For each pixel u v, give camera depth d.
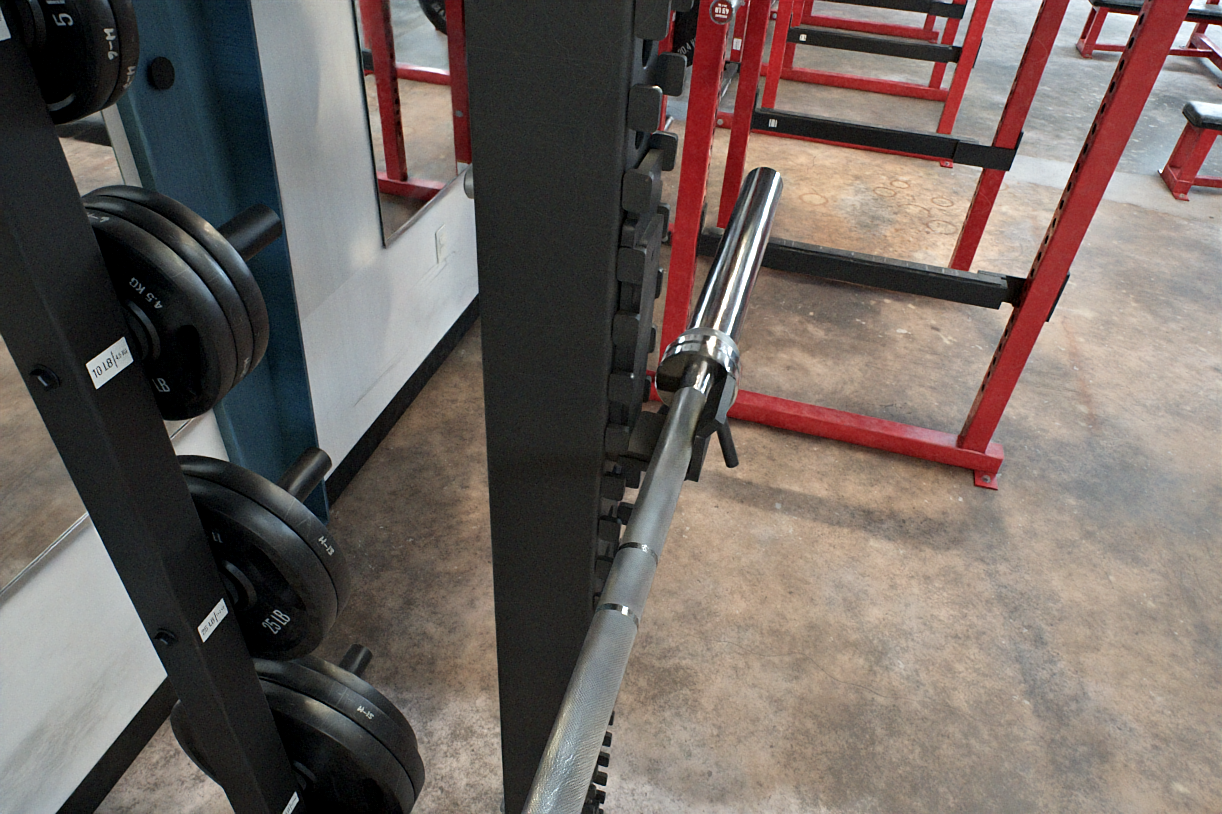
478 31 0.473
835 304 3.488
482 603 2.182
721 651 2.107
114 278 0.813
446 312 2.950
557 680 0.855
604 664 0.466
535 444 0.659
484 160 0.521
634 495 2.529
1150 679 2.113
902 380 3.083
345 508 2.420
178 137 1.644
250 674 1.180
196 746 1.485
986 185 3.278
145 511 0.900
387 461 2.586
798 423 2.787
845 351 3.213
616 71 0.465
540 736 0.934
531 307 0.579
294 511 1.058
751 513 2.497
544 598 0.777
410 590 2.202
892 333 3.334
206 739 1.208
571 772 0.417
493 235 0.552
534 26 0.463
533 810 0.402
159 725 1.862
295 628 1.132
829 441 2.782
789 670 2.074
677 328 2.693
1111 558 2.435
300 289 2.037
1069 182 2.150
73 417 0.813
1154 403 3.058
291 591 1.110
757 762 1.880
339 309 2.236
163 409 0.913
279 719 1.321
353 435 2.469
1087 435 2.886
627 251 0.532
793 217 4.128
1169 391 3.124
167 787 1.762
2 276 0.716
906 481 2.648
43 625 1.483
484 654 2.061
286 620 1.125
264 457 2.174
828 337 3.285
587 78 0.472
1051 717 2.012
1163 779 1.902
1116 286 3.751
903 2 5.417
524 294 0.574
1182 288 3.771
